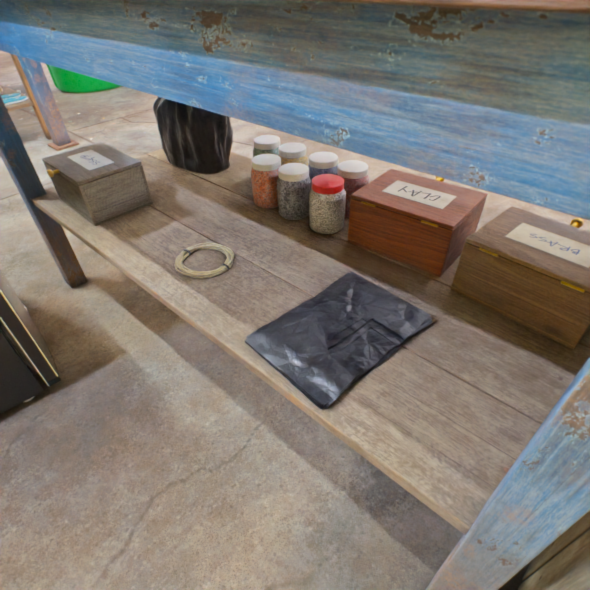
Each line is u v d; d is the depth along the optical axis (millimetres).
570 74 181
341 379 561
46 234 1115
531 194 218
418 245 739
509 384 562
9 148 965
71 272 1215
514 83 197
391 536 694
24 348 847
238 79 324
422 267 760
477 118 217
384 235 776
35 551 696
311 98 284
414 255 756
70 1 436
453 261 774
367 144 272
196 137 1057
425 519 712
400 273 759
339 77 261
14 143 968
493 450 491
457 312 674
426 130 239
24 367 868
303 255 815
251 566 667
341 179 826
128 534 711
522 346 613
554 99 190
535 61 187
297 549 684
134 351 1038
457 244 743
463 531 437
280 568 664
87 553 691
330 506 734
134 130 2343
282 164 970
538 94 193
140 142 2190
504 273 628
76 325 1119
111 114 2597
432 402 545
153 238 884
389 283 738
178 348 1041
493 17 190
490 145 219
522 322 645
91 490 772
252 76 312
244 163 1176
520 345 615
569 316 585
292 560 672
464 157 232
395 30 223
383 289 708
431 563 662
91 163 934
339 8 238
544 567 553
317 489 758
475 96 212
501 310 664
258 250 834
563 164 201
